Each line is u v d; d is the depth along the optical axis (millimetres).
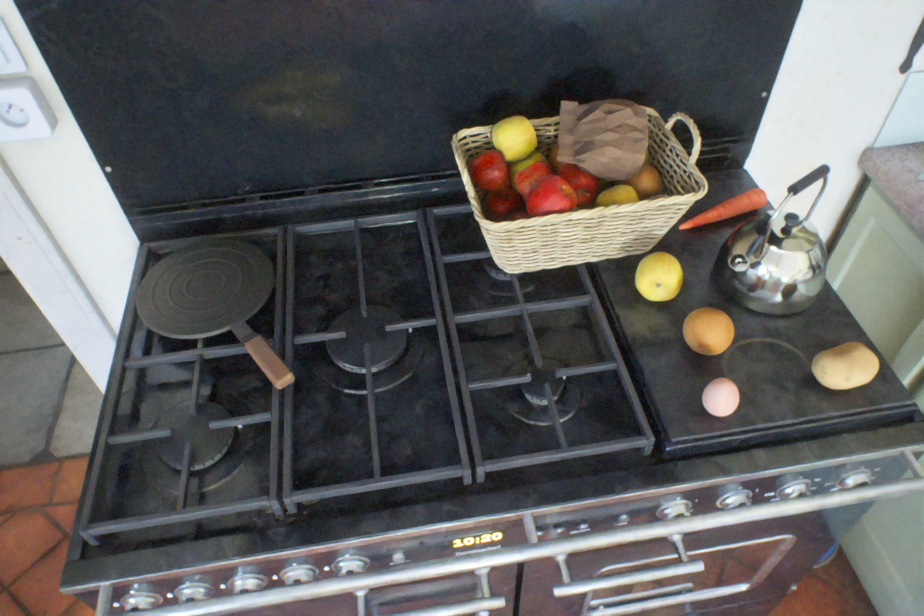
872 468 913
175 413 907
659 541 985
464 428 908
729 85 1159
